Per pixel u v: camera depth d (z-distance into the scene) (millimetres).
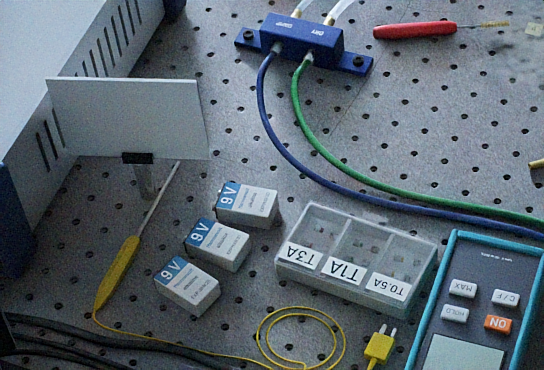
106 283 990
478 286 937
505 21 1128
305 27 1115
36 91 998
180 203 1047
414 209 1016
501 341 908
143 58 1152
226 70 1134
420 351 908
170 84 948
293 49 1120
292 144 1075
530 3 1152
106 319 984
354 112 1091
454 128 1070
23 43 1032
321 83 1115
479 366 895
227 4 1185
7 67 1017
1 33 1041
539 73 1100
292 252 983
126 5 1098
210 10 1186
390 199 1032
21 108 988
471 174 1039
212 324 973
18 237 987
